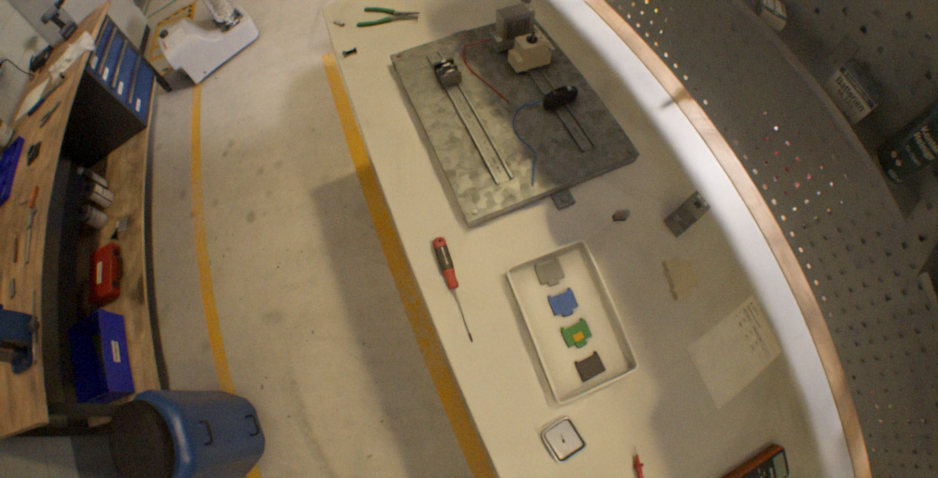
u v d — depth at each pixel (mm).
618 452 574
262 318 1590
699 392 595
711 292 659
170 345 1559
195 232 1769
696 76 686
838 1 303
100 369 1304
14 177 963
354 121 1930
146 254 1747
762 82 564
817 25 361
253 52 2234
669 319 649
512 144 759
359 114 852
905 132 250
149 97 1889
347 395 1459
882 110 310
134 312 1412
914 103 251
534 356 646
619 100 827
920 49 209
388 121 838
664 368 618
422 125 828
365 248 1678
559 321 661
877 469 383
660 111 813
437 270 711
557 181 724
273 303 1612
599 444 582
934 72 201
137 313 1410
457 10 969
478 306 683
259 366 1513
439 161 755
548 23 932
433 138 774
